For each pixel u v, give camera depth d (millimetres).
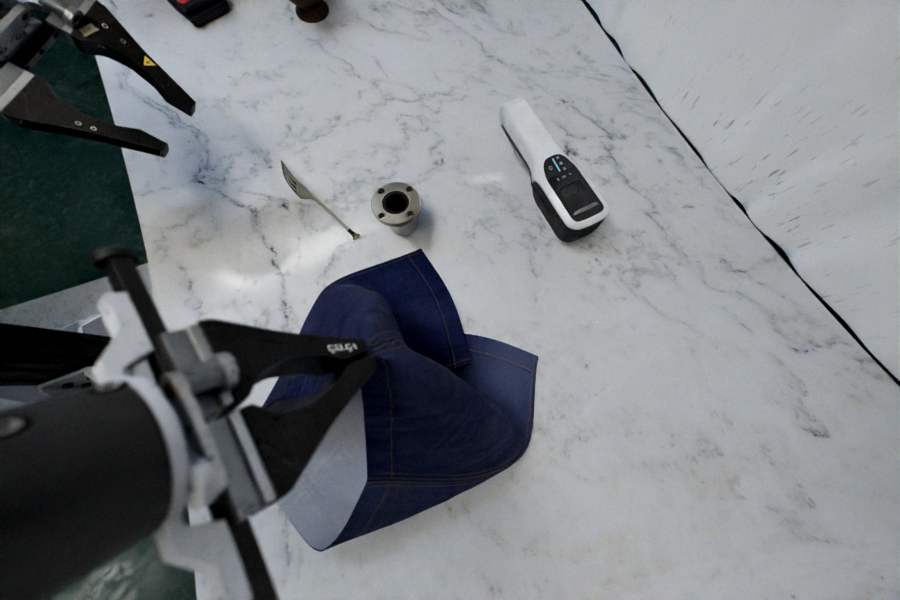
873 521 379
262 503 137
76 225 1241
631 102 549
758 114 431
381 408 257
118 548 110
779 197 444
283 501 365
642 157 517
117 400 114
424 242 470
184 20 585
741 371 421
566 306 444
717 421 403
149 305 152
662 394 411
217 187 492
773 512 378
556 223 446
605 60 576
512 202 492
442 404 265
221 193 489
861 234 394
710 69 462
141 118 525
